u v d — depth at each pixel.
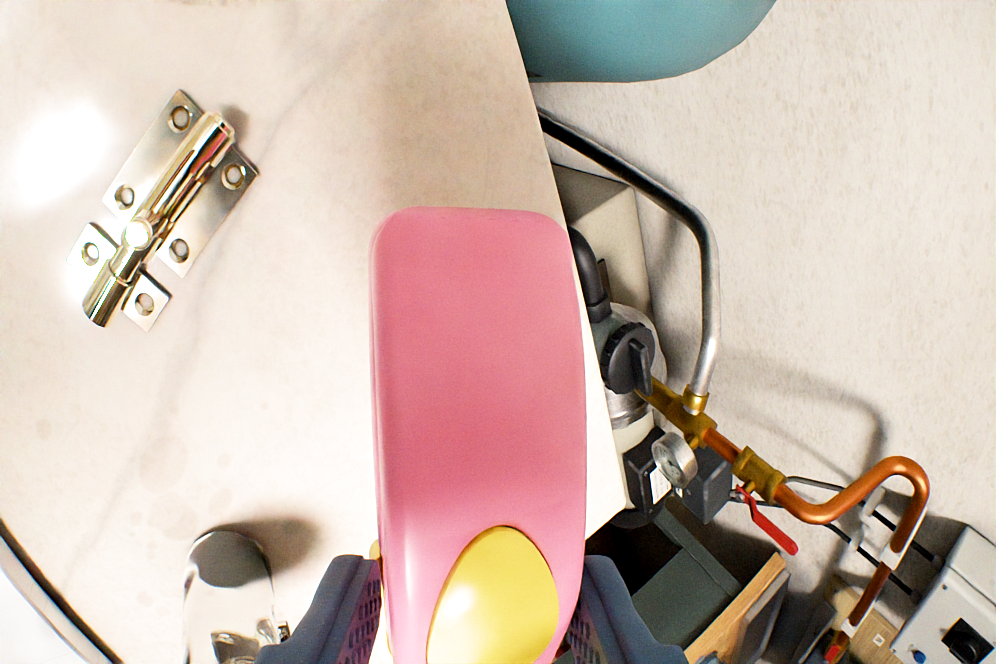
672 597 0.910
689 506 0.650
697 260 0.767
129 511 0.148
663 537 1.534
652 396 0.649
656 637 0.860
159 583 0.164
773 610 0.954
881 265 0.437
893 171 0.375
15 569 0.120
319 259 0.155
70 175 0.106
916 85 0.307
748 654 1.051
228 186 0.131
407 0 0.137
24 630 0.121
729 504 1.019
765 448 0.805
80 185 0.109
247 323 0.151
